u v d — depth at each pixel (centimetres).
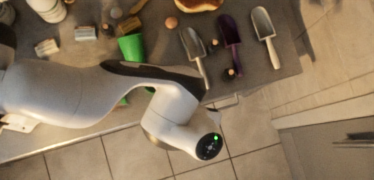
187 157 230.6
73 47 144.3
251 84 144.6
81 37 141.1
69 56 143.9
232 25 145.7
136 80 85.8
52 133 141.1
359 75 120.8
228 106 152.6
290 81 184.0
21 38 144.1
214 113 111.1
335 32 127.6
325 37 135.6
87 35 141.2
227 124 233.1
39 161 228.3
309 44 150.4
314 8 137.4
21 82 72.0
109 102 82.4
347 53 124.0
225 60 145.2
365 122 126.1
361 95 123.1
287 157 227.5
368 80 116.5
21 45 143.9
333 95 142.9
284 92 197.6
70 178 227.8
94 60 144.0
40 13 134.1
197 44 144.7
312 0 137.1
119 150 230.0
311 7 139.4
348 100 129.0
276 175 230.8
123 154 229.9
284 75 145.2
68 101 76.2
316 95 158.4
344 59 127.0
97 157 229.4
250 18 147.0
